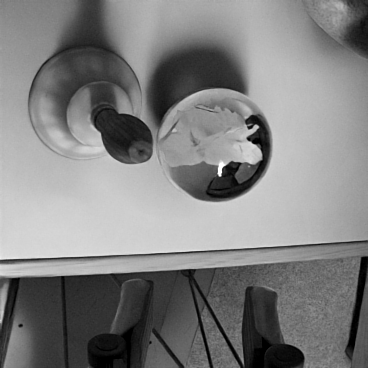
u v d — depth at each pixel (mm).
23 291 1225
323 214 580
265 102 538
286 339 1708
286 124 549
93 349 243
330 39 543
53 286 1241
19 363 1255
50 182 499
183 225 541
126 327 257
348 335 1772
